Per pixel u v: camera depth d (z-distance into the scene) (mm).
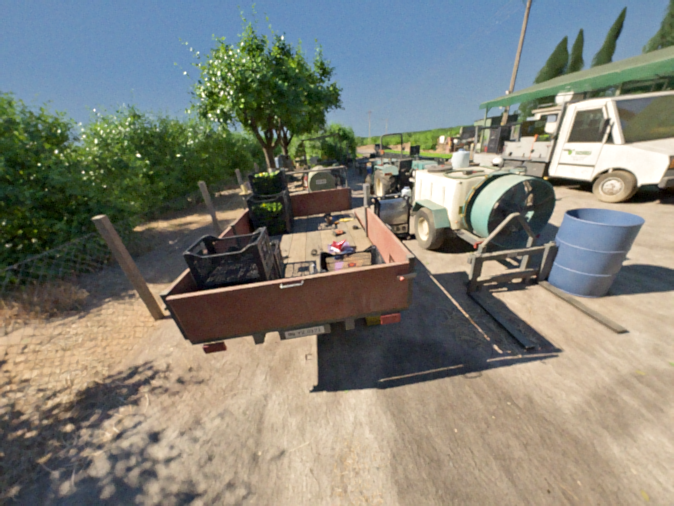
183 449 1615
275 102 7514
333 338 2386
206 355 2355
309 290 1526
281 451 1544
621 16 13790
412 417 1647
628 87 11763
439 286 2991
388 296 1631
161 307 3213
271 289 1487
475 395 1738
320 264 1818
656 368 1780
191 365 2261
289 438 1607
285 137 13958
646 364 1816
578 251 2428
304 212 4138
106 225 2400
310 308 1593
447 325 2388
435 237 3567
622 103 5669
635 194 5397
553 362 1909
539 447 1424
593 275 2415
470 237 3166
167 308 1480
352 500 1299
